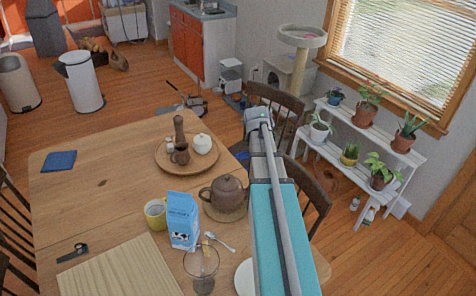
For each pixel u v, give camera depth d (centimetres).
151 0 400.7
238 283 88.6
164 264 92.9
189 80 357.4
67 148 135.2
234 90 335.9
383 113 194.0
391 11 167.1
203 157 131.5
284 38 185.4
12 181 208.1
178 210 86.4
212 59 322.3
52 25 377.8
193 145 129.9
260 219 50.5
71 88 269.2
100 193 115.1
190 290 87.4
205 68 324.1
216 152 134.7
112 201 112.4
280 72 215.0
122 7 397.5
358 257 180.4
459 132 153.0
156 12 413.0
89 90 276.0
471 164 150.7
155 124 154.5
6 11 427.4
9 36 439.6
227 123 288.9
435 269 174.2
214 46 314.0
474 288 162.9
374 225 200.7
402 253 183.4
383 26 175.2
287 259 41.9
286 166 120.8
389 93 169.6
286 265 41.6
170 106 303.0
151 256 94.8
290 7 235.8
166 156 130.6
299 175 115.9
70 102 304.5
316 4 211.6
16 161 228.4
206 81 335.2
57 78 347.7
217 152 134.8
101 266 90.4
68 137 257.5
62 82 339.8
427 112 169.6
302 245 46.9
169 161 128.1
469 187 164.0
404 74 173.9
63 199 111.1
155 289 86.2
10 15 434.9
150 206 103.3
